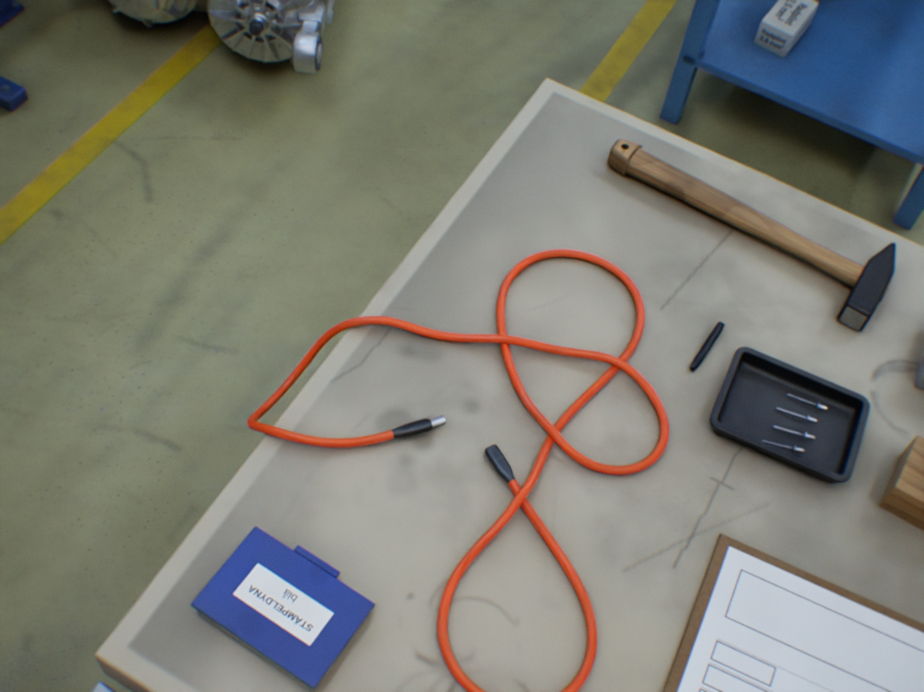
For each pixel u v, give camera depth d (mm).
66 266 1996
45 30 2354
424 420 921
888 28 2320
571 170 1116
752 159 2311
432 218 2138
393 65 2381
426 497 891
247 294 1995
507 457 919
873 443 958
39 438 1791
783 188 1128
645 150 1142
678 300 1031
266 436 910
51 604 1634
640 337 996
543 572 862
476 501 893
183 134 2210
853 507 919
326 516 874
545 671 817
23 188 2094
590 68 2432
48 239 2028
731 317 1025
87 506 1731
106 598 1648
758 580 869
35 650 1593
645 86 2413
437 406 941
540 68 2417
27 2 2402
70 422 1814
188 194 2120
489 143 2269
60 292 1962
